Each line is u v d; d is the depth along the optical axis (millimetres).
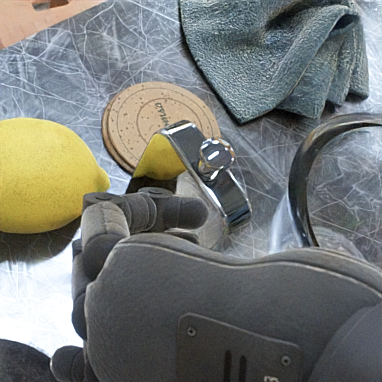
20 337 408
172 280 199
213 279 195
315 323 176
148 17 570
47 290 428
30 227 404
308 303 178
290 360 178
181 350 197
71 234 452
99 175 428
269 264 189
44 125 410
